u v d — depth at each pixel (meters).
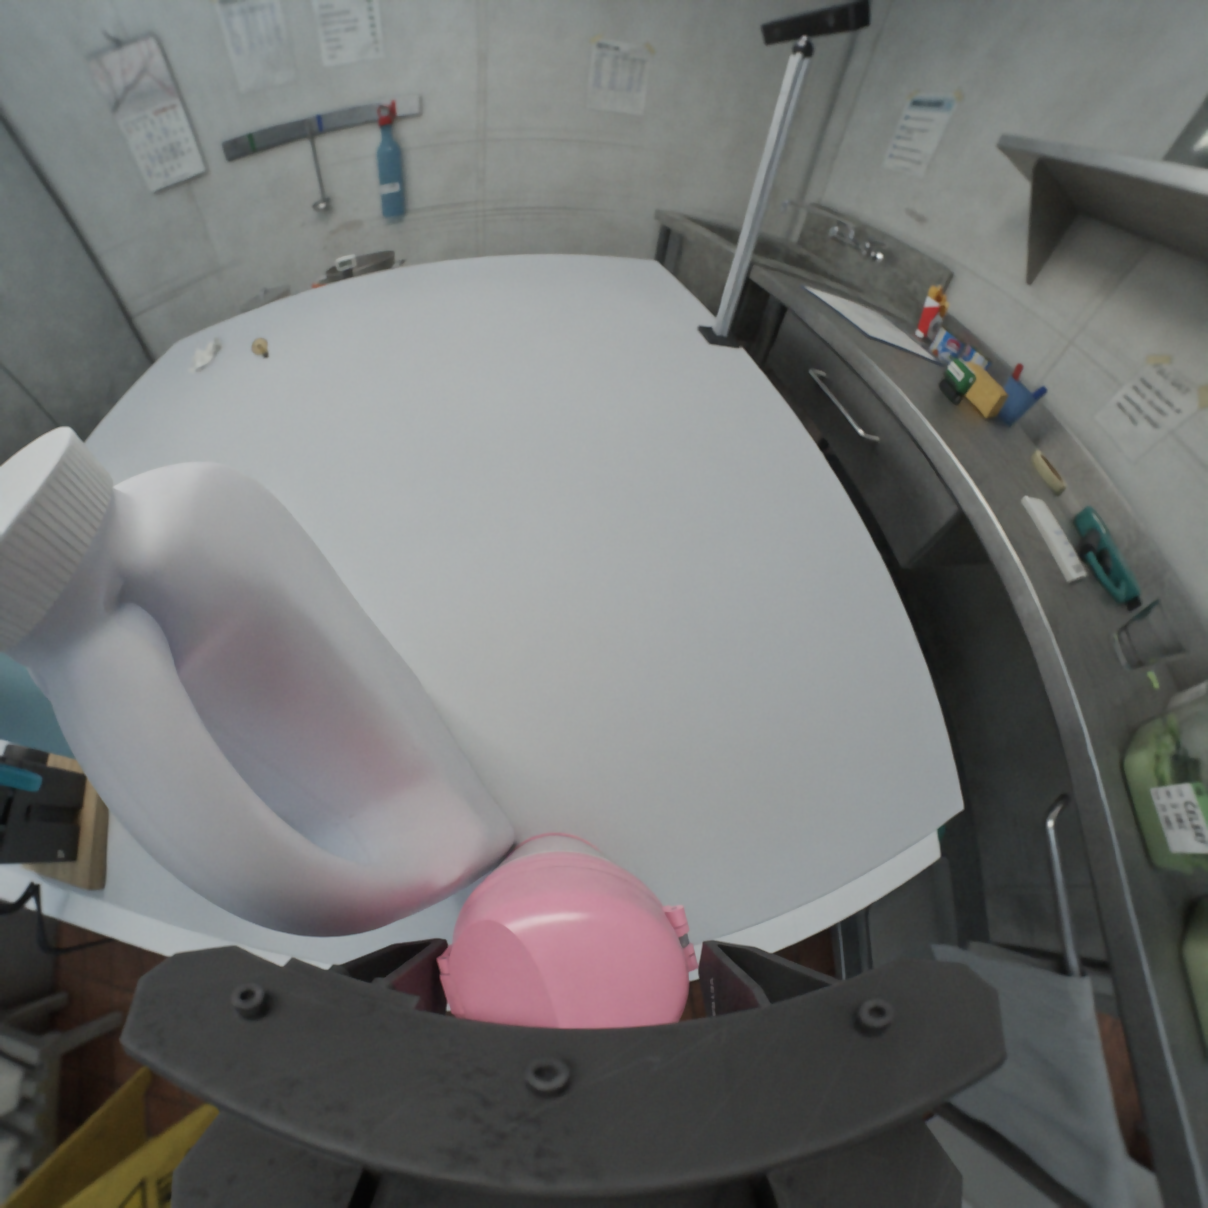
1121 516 0.362
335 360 0.492
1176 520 0.255
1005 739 0.713
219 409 0.432
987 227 0.441
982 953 0.228
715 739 0.284
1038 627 0.268
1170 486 0.257
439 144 0.768
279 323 0.595
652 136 0.845
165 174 0.428
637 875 0.233
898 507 0.498
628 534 0.364
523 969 0.065
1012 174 0.309
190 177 0.488
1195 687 0.190
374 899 0.066
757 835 0.250
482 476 0.382
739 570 0.359
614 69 0.592
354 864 0.067
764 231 1.224
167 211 0.535
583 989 0.062
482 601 0.319
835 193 0.869
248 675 0.066
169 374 0.516
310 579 0.096
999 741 0.734
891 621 0.353
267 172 0.616
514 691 0.287
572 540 0.355
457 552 0.338
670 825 0.251
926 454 0.412
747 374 0.549
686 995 0.066
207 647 0.052
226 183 0.574
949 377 0.461
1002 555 0.316
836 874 0.234
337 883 0.056
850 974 0.544
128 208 0.444
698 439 0.444
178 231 0.618
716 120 0.766
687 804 0.259
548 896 0.078
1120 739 0.192
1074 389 0.413
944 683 0.976
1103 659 0.246
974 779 0.804
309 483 0.363
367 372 0.472
